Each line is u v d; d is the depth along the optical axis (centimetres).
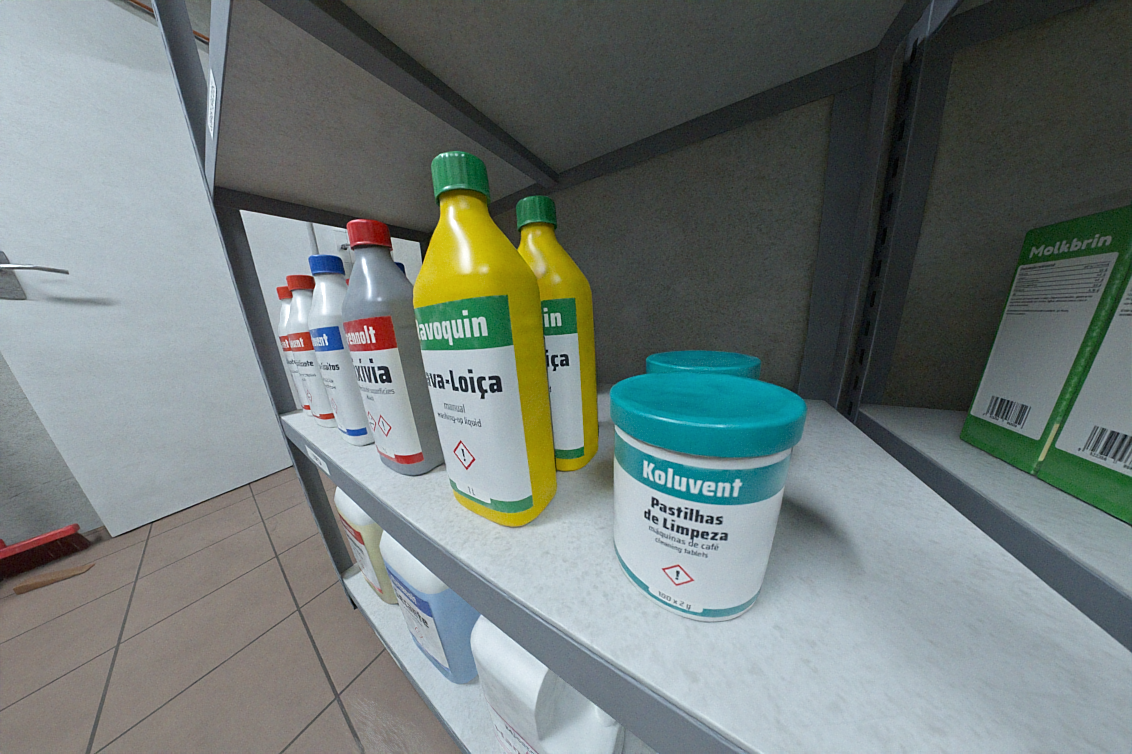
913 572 11.9
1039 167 22.4
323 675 47.7
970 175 24.8
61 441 77.0
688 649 10.2
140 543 83.4
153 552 79.3
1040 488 15.8
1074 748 6.5
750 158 34.7
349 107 29.3
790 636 10.2
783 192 33.7
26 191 69.9
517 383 15.5
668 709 8.7
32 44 68.5
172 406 97.8
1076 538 12.3
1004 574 11.2
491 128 34.1
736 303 40.2
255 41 21.1
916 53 23.0
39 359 73.3
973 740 6.9
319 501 56.7
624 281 49.4
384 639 46.4
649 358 21.7
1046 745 6.6
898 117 25.5
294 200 48.1
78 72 75.2
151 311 92.1
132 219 86.9
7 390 76.8
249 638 54.3
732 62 27.0
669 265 44.3
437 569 18.0
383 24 21.2
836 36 24.2
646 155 40.5
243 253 44.1
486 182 15.7
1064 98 20.8
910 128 23.8
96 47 77.4
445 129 34.9
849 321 30.6
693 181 39.2
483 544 16.7
